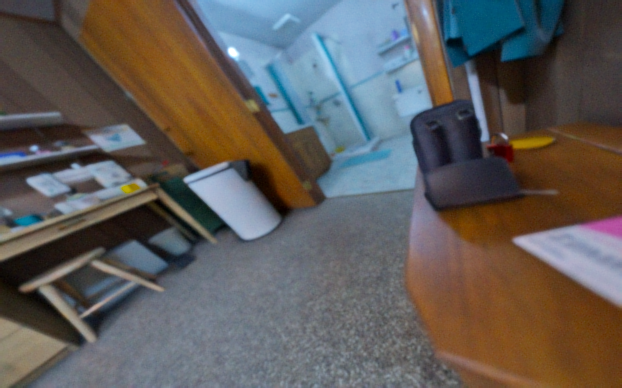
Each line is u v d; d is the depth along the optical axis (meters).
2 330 0.732
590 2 0.329
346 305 0.594
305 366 0.477
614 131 0.326
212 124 1.294
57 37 1.387
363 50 2.618
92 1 1.033
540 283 0.156
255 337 0.602
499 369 0.120
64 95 1.351
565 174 0.268
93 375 0.690
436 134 0.335
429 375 0.384
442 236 0.241
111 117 1.523
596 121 0.385
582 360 0.112
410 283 0.196
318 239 1.012
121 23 1.056
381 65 2.643
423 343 0.436
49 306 1.063
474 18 0.401
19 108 1.191
